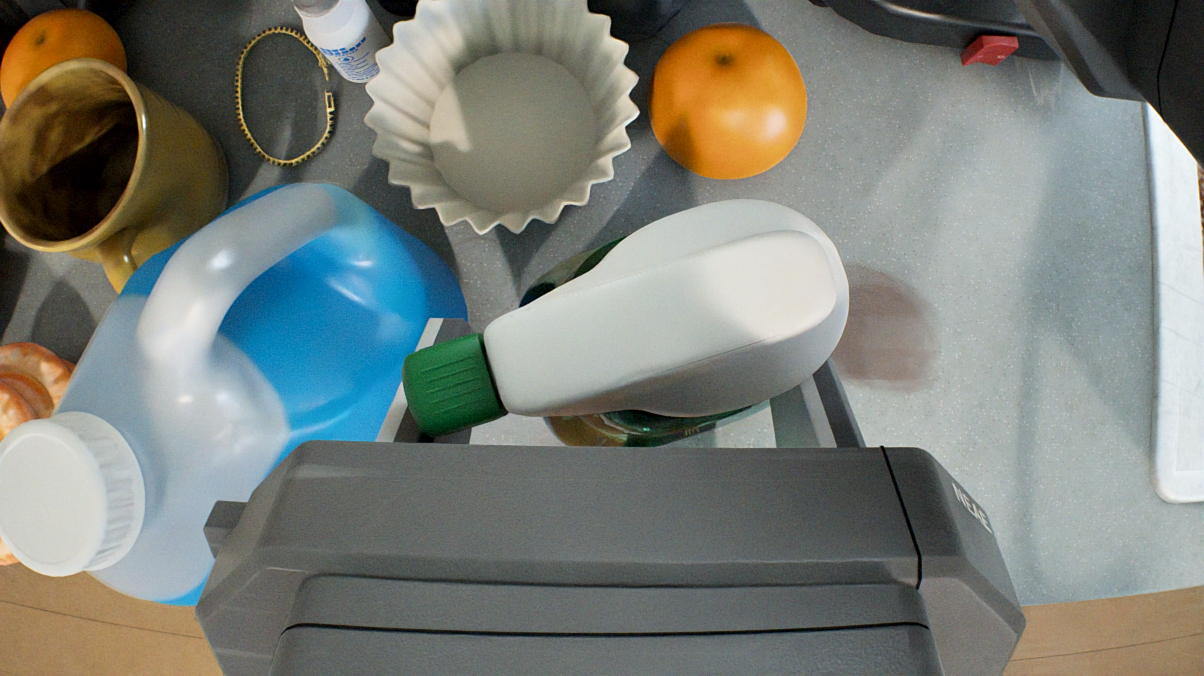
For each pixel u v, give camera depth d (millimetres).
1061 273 422
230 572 115
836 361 423
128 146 426
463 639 103
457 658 100
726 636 103
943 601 110
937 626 113
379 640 102
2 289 431
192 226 395
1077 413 419
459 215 391
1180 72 94
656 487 121
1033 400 420
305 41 430
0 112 436
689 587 109
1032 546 417
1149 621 1305
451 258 428
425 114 421
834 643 101
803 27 430
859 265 424
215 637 121
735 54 366
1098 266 422
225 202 425
